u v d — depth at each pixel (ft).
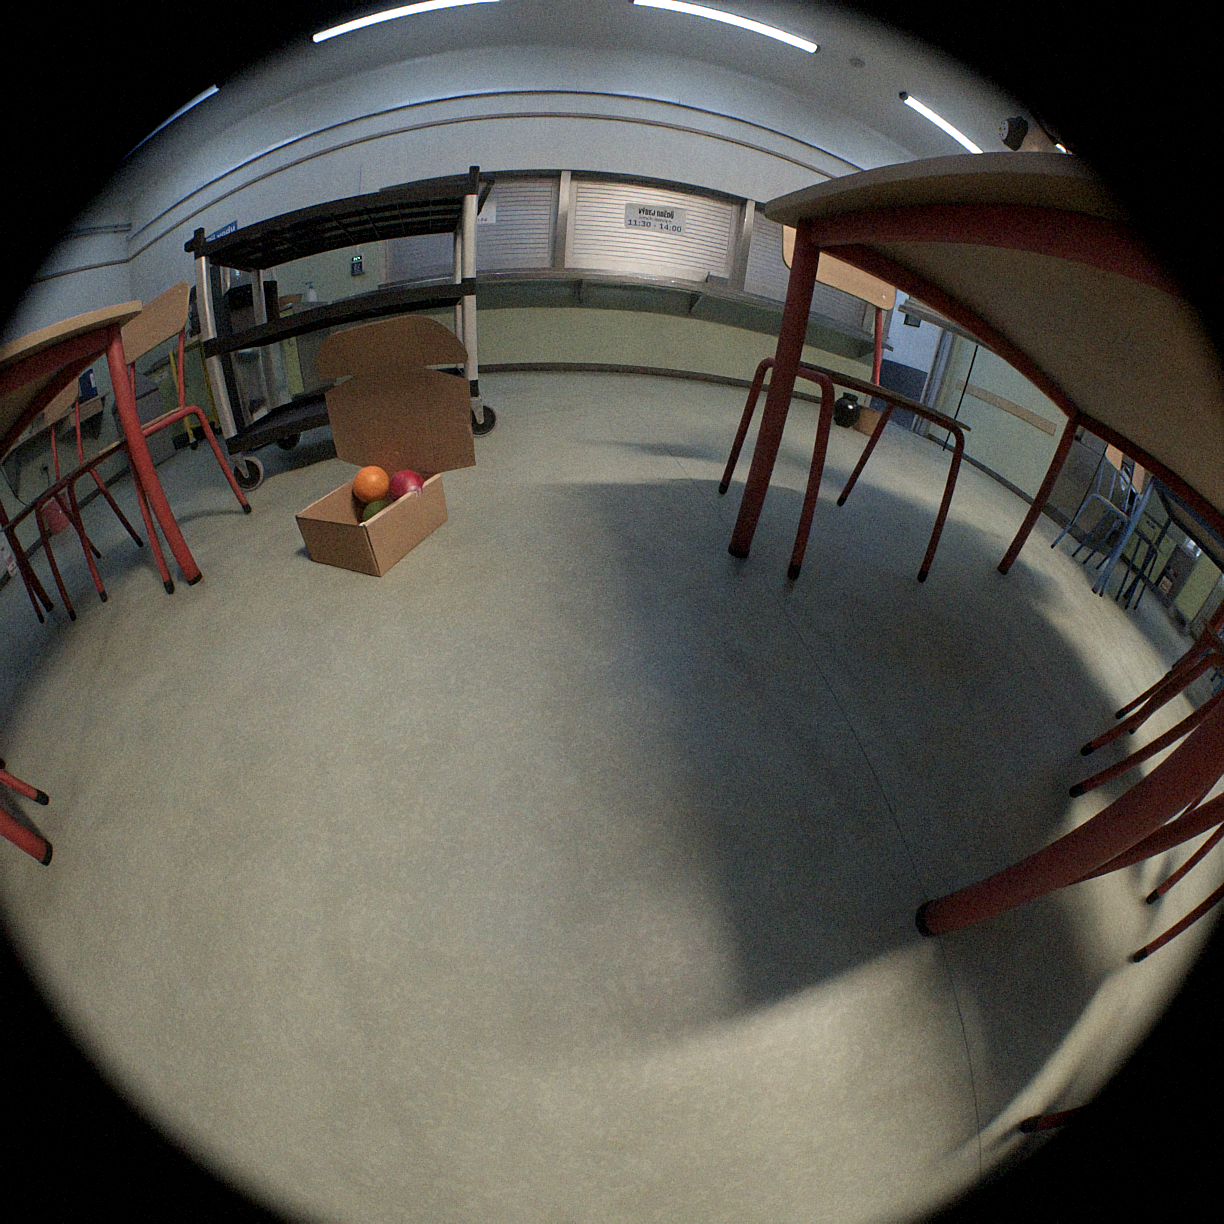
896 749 1.397
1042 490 2.212
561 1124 0.471
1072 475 5.667
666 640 1.804
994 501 5.607
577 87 3.103
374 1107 0.402
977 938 0.744
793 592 2.170
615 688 1.583
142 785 0.876
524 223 6.341
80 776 0.724
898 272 1.148
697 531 2.598
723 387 8.944
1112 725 1.403
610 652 1.726
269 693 1.375
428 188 1.847
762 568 2.328
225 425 2.487
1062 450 1.855
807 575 2.324
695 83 2.984
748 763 1.357
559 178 5.464
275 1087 0.324
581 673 1.629
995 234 0.340
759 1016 0.714
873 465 4.971
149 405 4.322
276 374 4.104
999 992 0.547
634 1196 0.279
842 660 1.782
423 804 1.153
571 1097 0.540
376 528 1.867
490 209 5.892
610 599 1.993
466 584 2.013
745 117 3.679
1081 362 0.769
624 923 0.940
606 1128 0.468
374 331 1.597
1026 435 6.703
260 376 3.841
